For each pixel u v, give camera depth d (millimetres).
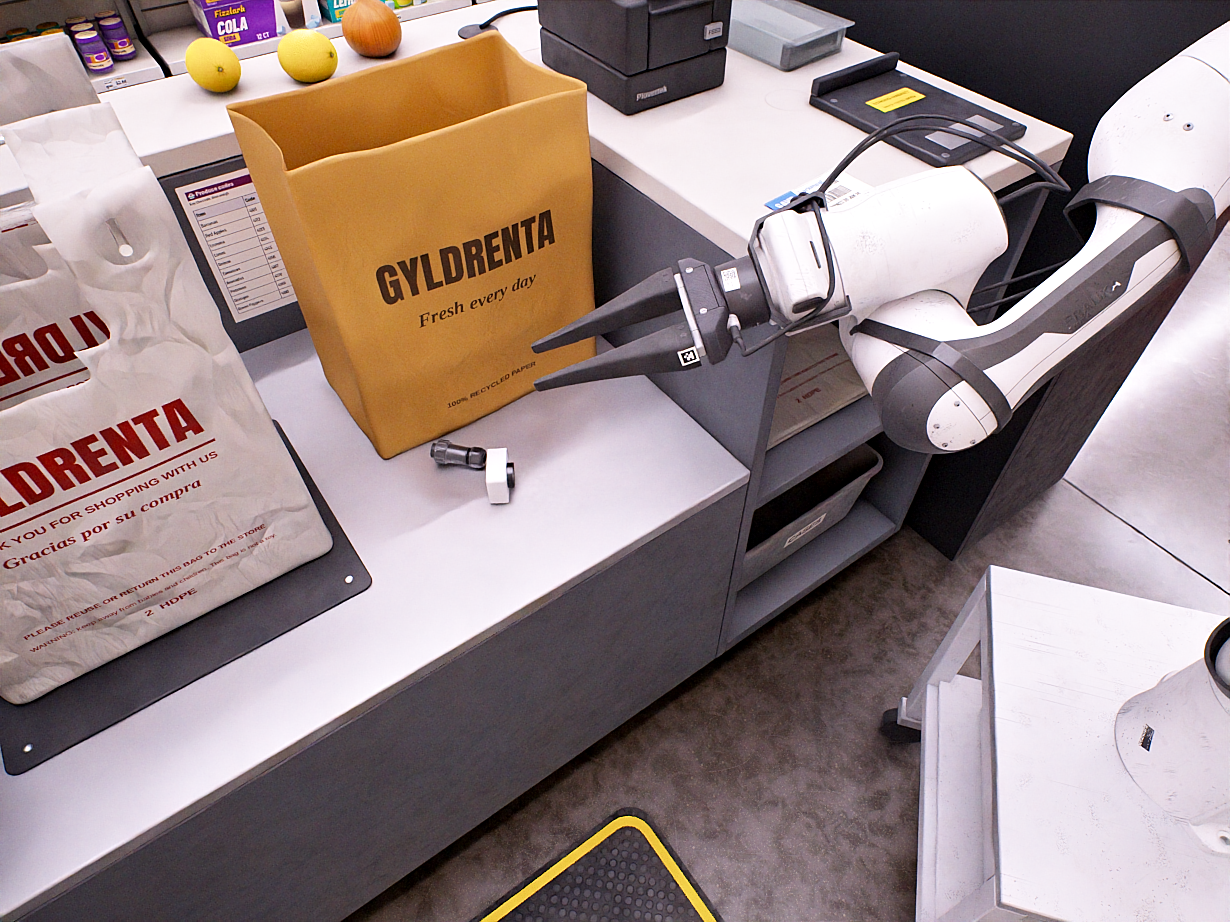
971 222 570
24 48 600
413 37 1064
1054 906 700
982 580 959
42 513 608
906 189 580
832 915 1103
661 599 987
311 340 1072
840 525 1399
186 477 666
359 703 726
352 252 743
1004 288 1030
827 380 1135
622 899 1107
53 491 602
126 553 676
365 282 767
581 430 959
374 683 738
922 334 589
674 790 1218
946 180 576
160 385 602
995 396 563
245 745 698
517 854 1156
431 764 888
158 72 2738
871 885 1129
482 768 978
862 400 1124
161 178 872
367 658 755
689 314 630
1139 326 1261
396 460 925
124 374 579
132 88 955
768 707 1308
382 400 864
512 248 837
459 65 867
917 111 890
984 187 572
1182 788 733
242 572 775
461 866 1145
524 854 1156
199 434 649
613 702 1106
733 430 908
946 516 1460
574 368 627
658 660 1110
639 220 876
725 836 1173
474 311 859
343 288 756
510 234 825
